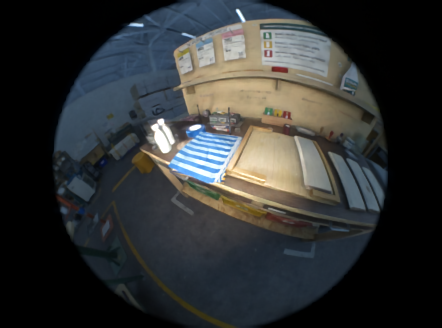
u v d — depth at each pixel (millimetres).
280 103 469
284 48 203
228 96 605
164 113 3352
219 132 504
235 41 264
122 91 2311
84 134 1349
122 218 908
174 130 641
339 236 204
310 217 217
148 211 1040
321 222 203
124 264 408
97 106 1522
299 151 286
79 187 747
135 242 685
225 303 267
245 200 340
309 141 317
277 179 239
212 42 299
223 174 277
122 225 822
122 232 741
